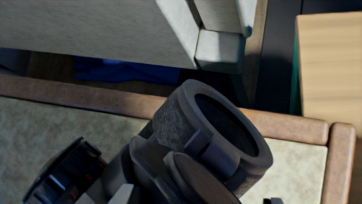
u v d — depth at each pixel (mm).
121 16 384
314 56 354
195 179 86
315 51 354
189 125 116
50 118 224
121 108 216
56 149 219
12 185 220
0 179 223
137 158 80
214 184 93
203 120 115
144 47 460
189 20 430
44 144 221
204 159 107
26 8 405
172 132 118
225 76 549
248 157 117
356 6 1091
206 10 415
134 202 114
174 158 86
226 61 458
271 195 193
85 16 400
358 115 336
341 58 348
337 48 351
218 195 88
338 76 346
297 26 363
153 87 981
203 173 94
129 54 496
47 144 221
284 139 198
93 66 1014
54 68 1046
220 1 390
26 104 229
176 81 949
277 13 1132
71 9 388
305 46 357
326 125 194
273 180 194
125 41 452
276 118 199
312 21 360
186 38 428
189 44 442
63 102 224
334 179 188
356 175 327
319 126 194
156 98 214
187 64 492
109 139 214
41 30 466
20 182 220
